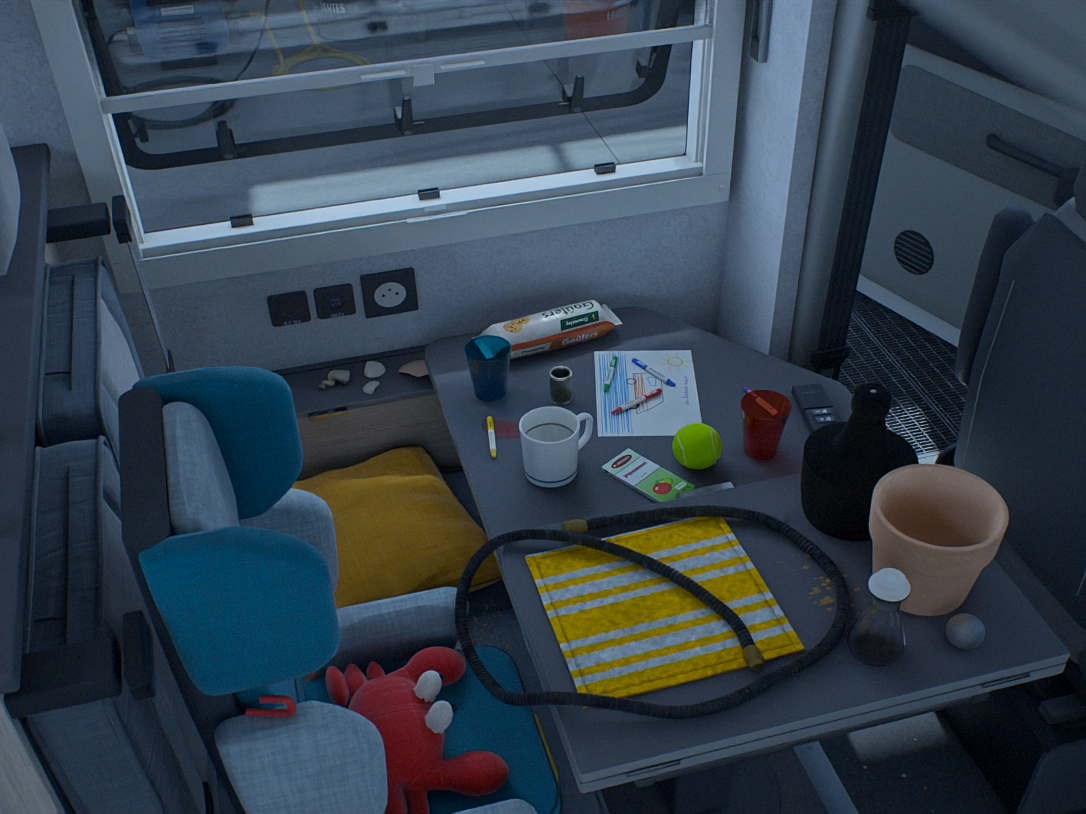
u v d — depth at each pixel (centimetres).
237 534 103.3
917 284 307.6
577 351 192.9
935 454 279.5
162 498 106.7
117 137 170.5
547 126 415.2
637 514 158.6
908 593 134.2
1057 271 160.7
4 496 109.1
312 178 388.4
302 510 139.3
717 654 141.7
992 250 182.4
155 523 104.3
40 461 127.0
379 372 196.7
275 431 126.4
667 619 146.0
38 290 136.2
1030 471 177.3
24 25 154.6
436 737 143.0
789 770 214.1
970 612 146.7
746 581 150.6
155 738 116.3
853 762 214.7
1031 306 167.0
